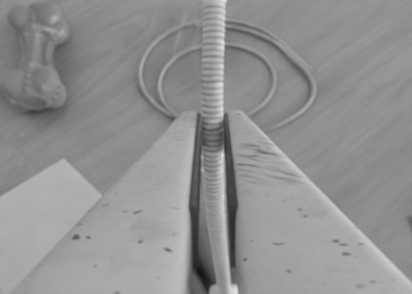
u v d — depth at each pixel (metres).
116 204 0.109
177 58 0.746
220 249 0.210
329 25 0.765
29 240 0.618
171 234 0.098
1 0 0.817
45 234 0.621
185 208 0.109
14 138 0.691
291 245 0.094
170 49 0.754
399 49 0.738
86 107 0.710
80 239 0.097
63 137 0.688
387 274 0.086
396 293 0.081
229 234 0.116
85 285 0.084
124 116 0.701
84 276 0.086
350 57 0.734
